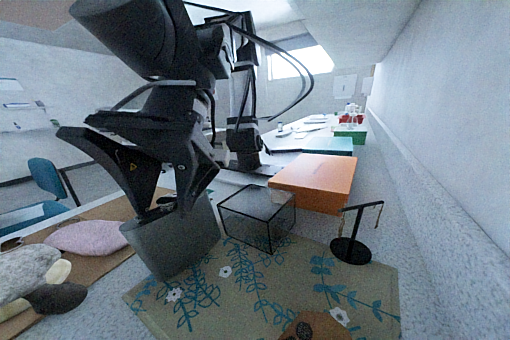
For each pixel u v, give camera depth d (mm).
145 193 183
